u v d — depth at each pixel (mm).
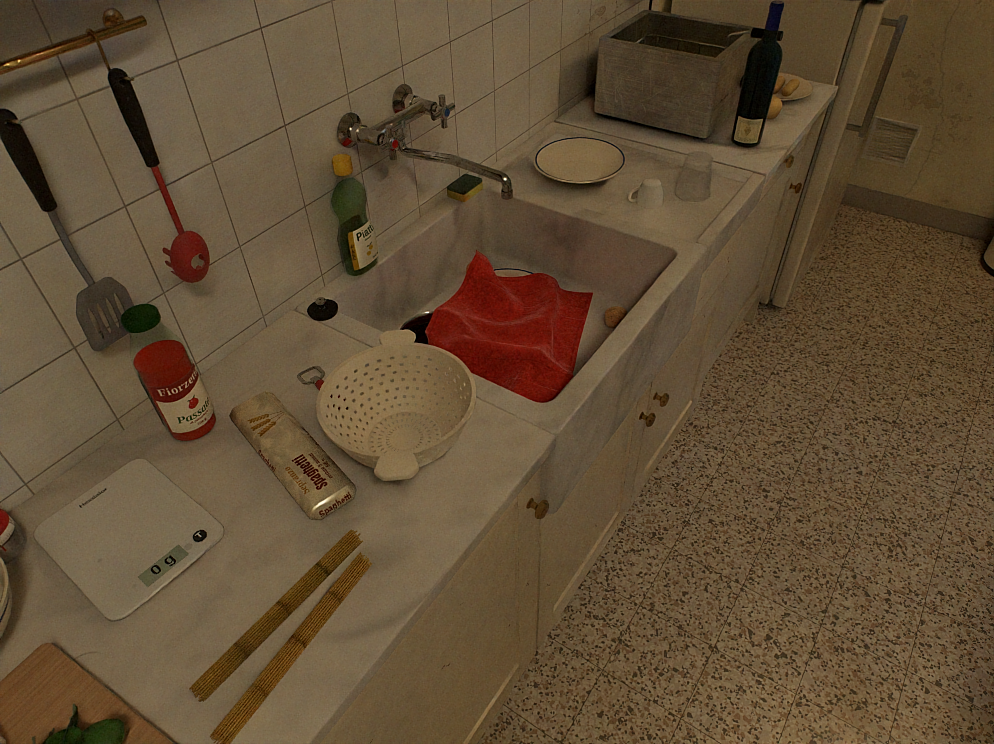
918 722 1567
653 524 1966
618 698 1625
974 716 1572
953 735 1545
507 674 1492
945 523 1938
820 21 1961
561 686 1649
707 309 1751
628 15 2004
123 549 915
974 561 1851
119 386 1064
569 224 1531
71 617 867
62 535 934
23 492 998
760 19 2045
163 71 937
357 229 1307
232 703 785
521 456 1030
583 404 1111
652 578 1845
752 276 2251
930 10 2576
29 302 905
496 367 1363
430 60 1372
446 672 1150
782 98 1887
